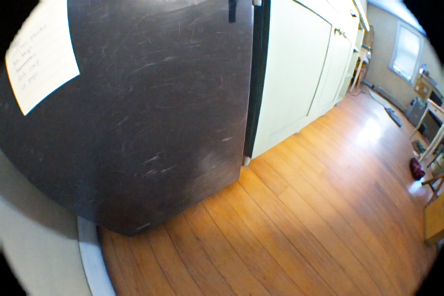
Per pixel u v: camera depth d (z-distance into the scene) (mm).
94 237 353
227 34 154
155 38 114
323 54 325
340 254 310
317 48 289
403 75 968
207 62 174
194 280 318
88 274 202
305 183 527
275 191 515
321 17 199
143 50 117
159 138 217
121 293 246
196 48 150
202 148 294
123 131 170
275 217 448
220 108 249
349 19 227
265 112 351
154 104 174
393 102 1621
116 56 102
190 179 344
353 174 528
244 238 408
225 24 140
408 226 225
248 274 328
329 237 365
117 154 184
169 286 298
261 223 438
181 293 285
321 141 690
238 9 127
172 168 281
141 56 121
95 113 127
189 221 453
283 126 487
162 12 93
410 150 600
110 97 129
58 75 64
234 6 122
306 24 206
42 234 121
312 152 638
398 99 1443
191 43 142
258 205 483
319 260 319
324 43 287
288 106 414
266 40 205
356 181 499
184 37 131
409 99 1079
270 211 464
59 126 97
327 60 349
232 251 382
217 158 350
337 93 652
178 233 423
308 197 484
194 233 424
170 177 295
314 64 337
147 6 78
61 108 89
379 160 567
